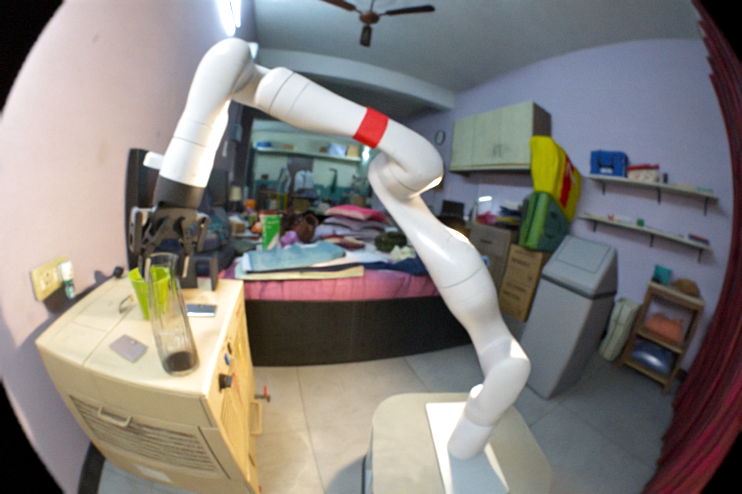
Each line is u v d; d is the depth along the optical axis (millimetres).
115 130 492
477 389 457
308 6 1692
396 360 1333
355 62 3033
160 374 275
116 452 193
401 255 1544
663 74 704
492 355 420
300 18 1905
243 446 436
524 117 2069
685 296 681
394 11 1493
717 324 350
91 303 339
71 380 148
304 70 2823
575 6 915
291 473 549
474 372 1251
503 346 423
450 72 3007
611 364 1171
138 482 216
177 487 277
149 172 787
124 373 228
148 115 708
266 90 254
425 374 1223
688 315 771
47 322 181
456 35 2061
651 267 1181
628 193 1389
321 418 841
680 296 721
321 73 2919
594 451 536
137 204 700
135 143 670
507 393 387
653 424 488
